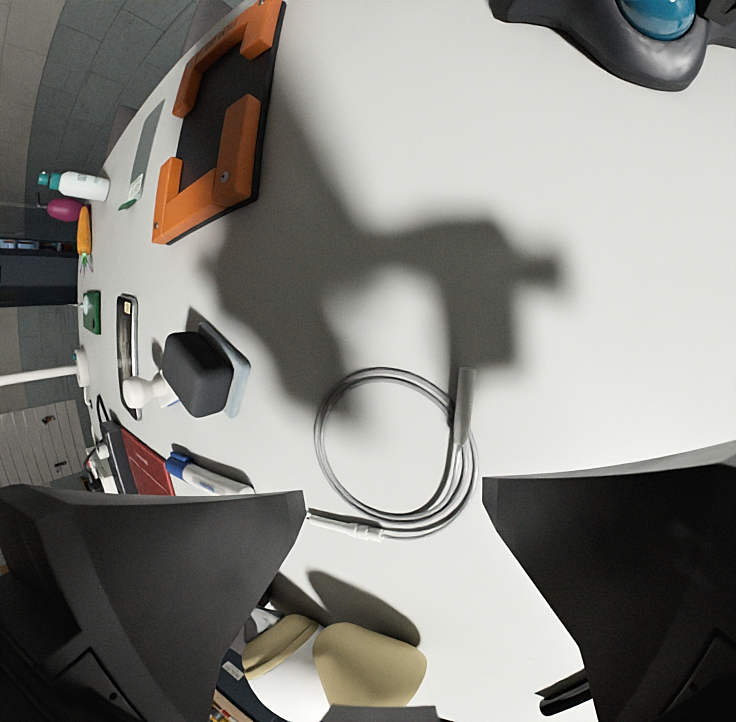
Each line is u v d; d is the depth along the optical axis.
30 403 1.544
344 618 0.160
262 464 0.168
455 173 0.092
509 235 0.088
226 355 0.158
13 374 0.312
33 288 2.391
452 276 0.100
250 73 0.127
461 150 0.089
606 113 0.058
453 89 0.084
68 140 0.882
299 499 0.086
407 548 0.126
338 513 0.143
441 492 0.114
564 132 0.069
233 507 0.054
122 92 0.749
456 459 0.102
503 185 0.085
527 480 0.055
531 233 0.084
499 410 0.099
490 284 0.094
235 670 0.731
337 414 0.133
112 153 0.310
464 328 0.101
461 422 0.097
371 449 0.127
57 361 1.799
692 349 0.060
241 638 0.623
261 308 0.148
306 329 0.135
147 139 0.223
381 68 0.095
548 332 0.087
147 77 0.726
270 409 0.156
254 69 0.125
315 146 0.119
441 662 0.127
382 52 0.092
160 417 0.243
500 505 0.068
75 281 3.000
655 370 0.068
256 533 0.059
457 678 0.122
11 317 1.342
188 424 0.211
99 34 0.378
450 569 0.116
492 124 0.081
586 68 0.055
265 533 0.063
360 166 0.110
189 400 0.140
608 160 0.063
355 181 0.112
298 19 0.109
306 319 0.134
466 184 0.091
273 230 0.138
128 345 0.250
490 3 0.061
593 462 0.082
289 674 0.115
